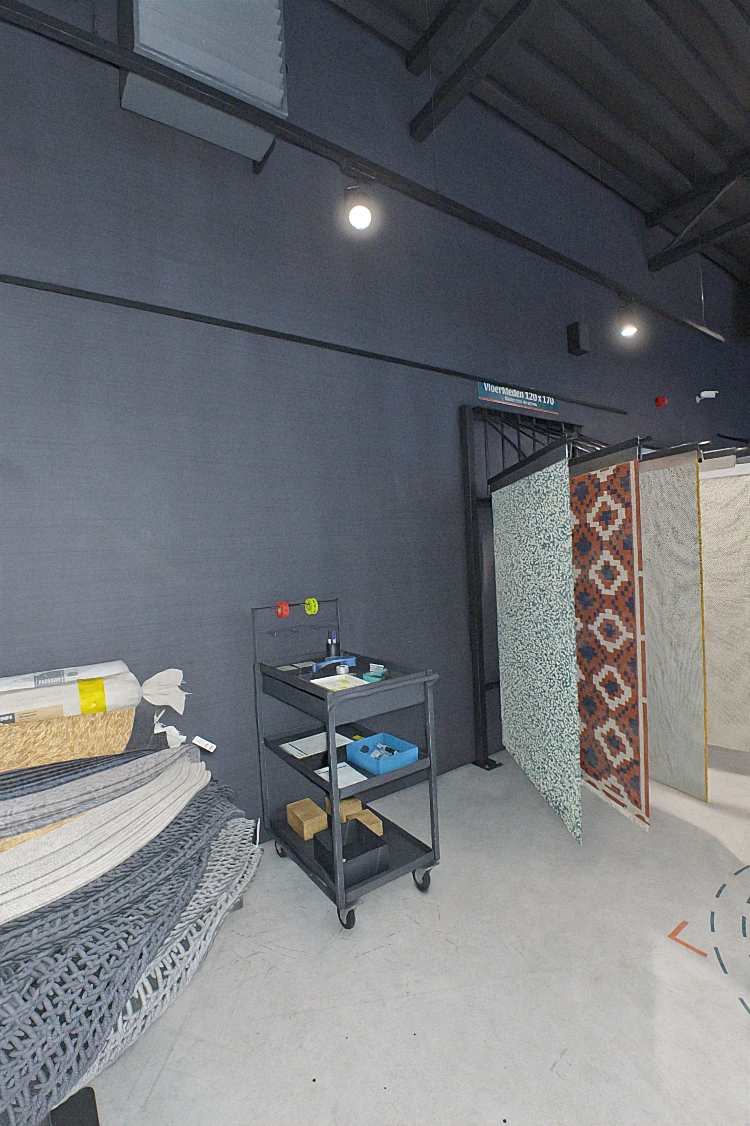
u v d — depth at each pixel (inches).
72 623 81.81
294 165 105.21
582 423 163.92
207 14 73.58
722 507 116.51
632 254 184.02
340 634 105.42
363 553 114.56
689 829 96.29
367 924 76.31
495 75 131.87
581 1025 57.52
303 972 67.69
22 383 78.00
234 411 97.65
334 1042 57.24
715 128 151.43
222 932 75.91
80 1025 29.85
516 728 117.67
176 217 91.43
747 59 125.46
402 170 121.94
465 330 133.69
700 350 215.79
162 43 69.89
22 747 60.91
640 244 187.58
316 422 107.92
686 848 90.33
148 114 78.68
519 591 110.40
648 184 176.09
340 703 74.13
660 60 128.46
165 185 90.30
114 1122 49.08
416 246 124.26
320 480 108.38
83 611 82.74
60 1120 48.85
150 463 88.87
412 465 122.91
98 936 32.64
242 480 98.50
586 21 117.45
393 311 119.98
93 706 69.48
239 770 97.65
